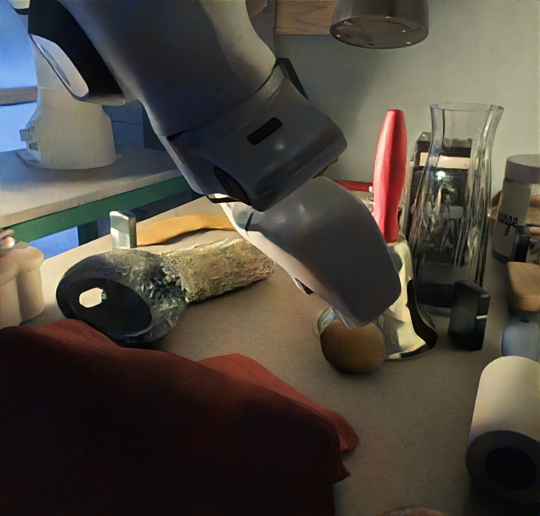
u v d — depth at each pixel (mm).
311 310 635
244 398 335
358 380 510
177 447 355
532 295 599
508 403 394
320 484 329
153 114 367
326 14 1109
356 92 1141
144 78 344
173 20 320
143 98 365
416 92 1091
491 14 1001
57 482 365
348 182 1147
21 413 402
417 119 1104
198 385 348
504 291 690
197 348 557
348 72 1137
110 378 370
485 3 1000
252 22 1167
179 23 321
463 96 1056
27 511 356
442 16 1035
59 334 416
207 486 354
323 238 354
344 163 1194
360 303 367
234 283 655
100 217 1016
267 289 685
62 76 424
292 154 329
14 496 366
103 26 329
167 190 1152
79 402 383
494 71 1023
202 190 381
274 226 379
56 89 1099
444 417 464
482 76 1034
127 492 359
